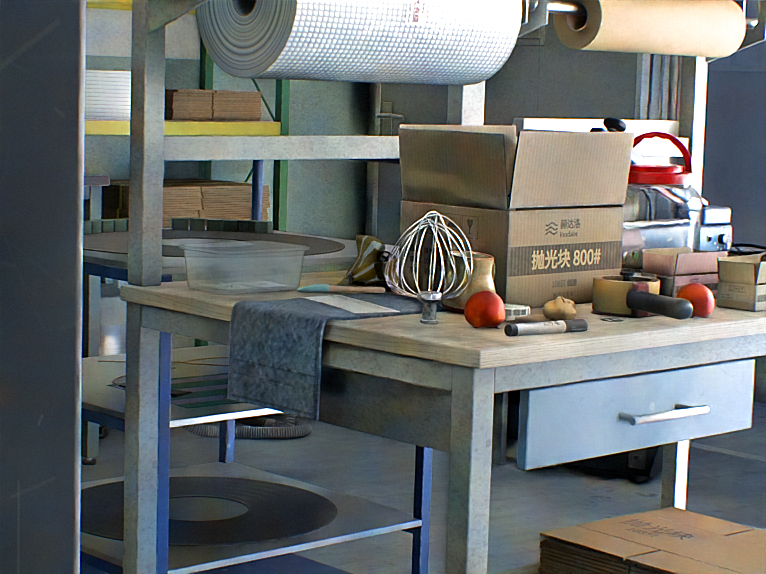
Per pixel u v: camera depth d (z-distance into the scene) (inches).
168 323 107.83
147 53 108.17
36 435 12.56
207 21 110.25
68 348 12.67
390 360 93.30
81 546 122.88
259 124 224.83
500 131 115.21
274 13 105.40
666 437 100.47
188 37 237.64
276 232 143.32
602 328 97.12
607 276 105.21
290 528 128.80
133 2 108.69
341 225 260.22
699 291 102.29
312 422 231.28
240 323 101.16
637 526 136.85
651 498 193.70
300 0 103.98
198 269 116.10
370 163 261.86
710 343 102.29
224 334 103.76
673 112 147.36
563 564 132.11
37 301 12.45
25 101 12.21
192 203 220.23
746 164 288.84
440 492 193.58
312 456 210.21
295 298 106.36
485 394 89.43
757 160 287.20
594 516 184.72
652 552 129.26
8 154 12.16
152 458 111.68
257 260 120.46
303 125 253.17
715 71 292.34
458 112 127.76
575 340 92.62
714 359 102.72
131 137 109.63
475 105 128.37
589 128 139.81
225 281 114.20
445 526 178.64
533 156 103.02
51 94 12.35
